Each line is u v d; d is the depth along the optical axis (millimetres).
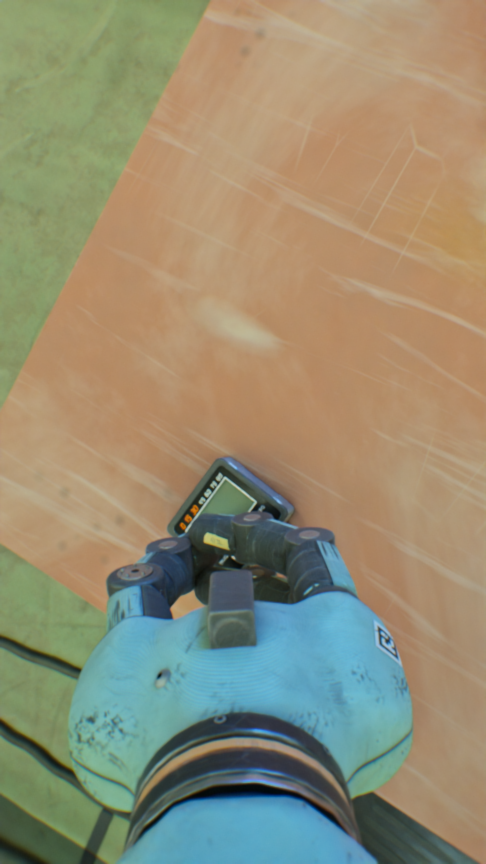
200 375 441
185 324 444
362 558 414
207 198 444
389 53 421
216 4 447
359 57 425
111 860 1336
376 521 413
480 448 401
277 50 437
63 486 460
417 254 413
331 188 426
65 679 1370
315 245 427
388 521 411
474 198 407
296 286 429
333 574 271
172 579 330
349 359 420
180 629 223
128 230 456
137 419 450
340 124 426
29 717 1385
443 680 401
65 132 1412
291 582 287
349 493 417
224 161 442
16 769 1387
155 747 192
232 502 408
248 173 438
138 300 452
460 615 400
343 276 423
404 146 417
